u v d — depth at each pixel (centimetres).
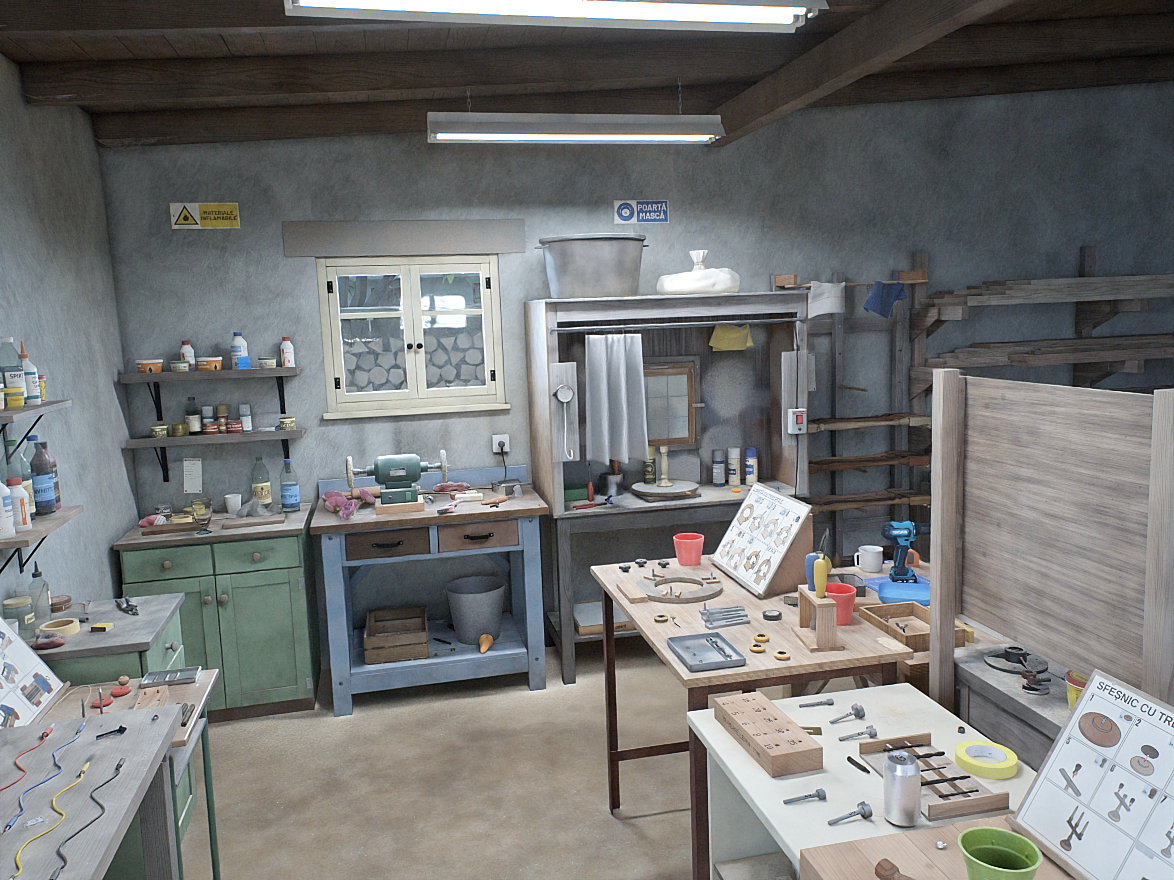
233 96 352.8
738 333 459.3
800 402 452.5
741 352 488.6
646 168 483.4
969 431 232.3
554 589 501.3
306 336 455.8
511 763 371.2
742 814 226.8
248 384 452.6
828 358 520.5
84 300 388.2
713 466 481.3
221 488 456.0
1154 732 154.1
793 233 506.3
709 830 226.6
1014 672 234.0
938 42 413.8
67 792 191.2
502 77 373.5
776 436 491.0
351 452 467.8
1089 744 163.2
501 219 469.5
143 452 446.0
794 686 335.8
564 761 371.1
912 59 412.1
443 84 368.8
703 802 233.3
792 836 171.9
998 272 537.5
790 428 449.2
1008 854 148.6
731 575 302.3
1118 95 540.1
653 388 477.7
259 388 454.0
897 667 260.9
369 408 469.0
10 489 276.9
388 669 423.5
